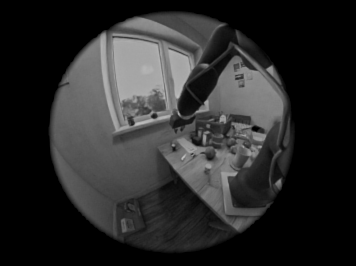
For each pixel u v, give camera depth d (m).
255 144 0.321
